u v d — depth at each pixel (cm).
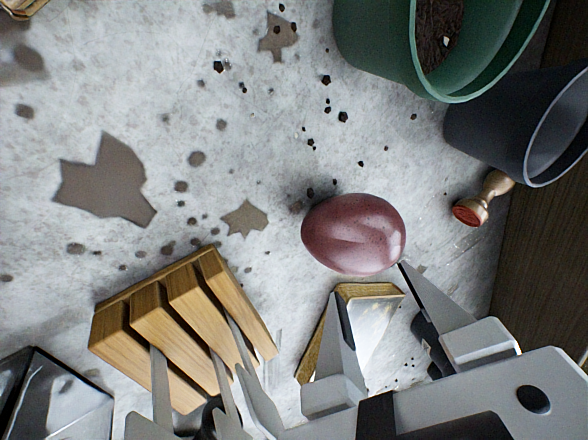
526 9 13.5
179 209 17.3
